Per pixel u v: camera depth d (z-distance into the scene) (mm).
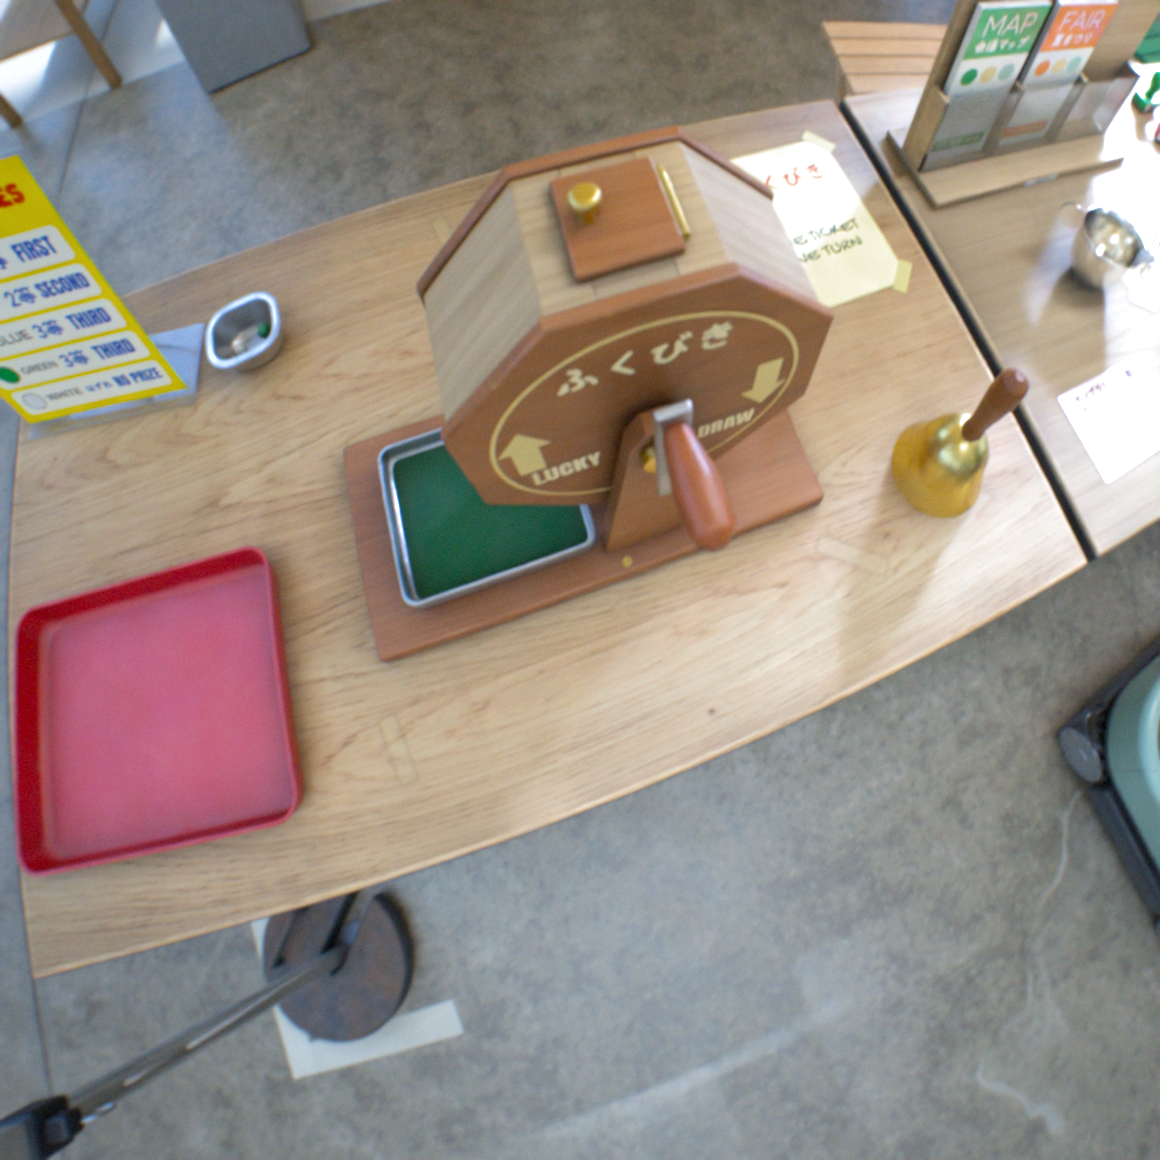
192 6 1321
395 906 882
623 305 296
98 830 355
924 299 712
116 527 459
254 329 560
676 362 357
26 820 328
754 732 503
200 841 358
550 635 507
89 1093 329
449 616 480
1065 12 651
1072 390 694
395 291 611
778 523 581
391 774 437
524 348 290
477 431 326
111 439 489
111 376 472
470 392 317
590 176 321
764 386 431
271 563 482
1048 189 827
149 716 403
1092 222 750
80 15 1298
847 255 718
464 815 436
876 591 569
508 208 317
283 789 409
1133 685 1090
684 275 309
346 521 512
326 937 807
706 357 367
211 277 580
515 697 482
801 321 379
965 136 778
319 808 413
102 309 424
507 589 498
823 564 572
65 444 476
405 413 562
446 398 329
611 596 530
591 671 502
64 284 393
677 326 328
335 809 416
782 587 557
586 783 464
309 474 521
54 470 463
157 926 342
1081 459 660
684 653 521
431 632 472
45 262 373
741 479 571
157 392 507
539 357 298
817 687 526
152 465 490
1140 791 971
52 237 363
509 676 488
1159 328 759
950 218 770
